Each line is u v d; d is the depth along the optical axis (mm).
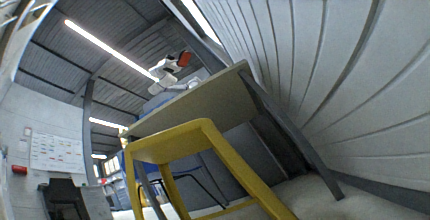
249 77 596
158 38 4043
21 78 1971
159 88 1135
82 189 1336
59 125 2040
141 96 6123
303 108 460
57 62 2689
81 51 2982
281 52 325
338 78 199
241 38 499
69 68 3158
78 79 3737
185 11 1335
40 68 2358
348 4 79
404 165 101
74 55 2951
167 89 1270
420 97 60
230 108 941
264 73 600
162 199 3267
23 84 2171
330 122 327
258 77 761
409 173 87
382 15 53
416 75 56
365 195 231
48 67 2567
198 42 2228
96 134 6832
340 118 268
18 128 1025
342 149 330
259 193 223
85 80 3831
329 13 114
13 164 651
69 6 1566
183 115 784
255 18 290
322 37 166
